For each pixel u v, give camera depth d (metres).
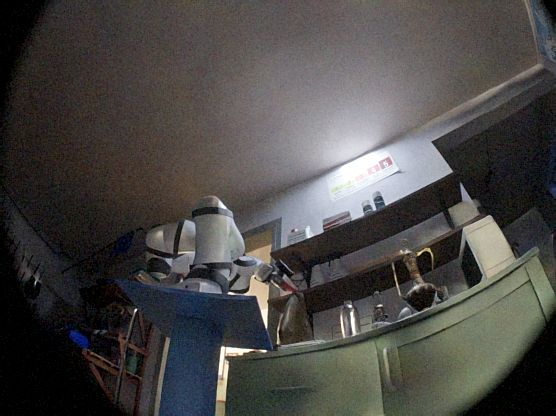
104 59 1.575
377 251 1.366
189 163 2.104
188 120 1.898
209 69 1.695
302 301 1.038
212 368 0.480
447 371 0.444
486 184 2.227
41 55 1.429
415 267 0.855
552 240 1.998
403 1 1.419
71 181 2.221
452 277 1.006
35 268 2.330
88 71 1.608
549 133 1.749
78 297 2.934
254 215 2.215
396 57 1.644
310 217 1.853
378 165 1.865
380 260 1.106
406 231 1.353
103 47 1.521
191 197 2.299
